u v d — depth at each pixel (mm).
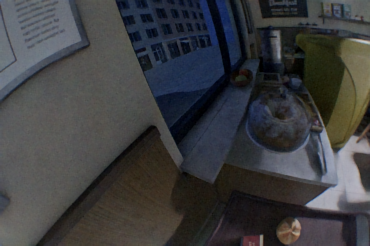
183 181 422
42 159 102
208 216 840
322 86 750
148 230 299
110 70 189
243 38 1272
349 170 480
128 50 208
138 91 248
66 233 97
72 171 146
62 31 92
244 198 422
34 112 90
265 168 376
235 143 529
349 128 554
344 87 446
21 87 67
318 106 876
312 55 793
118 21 170
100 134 192
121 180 224
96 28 142
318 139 337
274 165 368
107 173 189
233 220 361
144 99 264
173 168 364
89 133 174
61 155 131
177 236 471
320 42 519
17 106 65
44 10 53
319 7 737
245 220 342
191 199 505
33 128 90
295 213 265
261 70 1950
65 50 108
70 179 142
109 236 185
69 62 124
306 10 956
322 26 927
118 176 207
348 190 373
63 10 78
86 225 144
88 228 146
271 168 364
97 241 155
